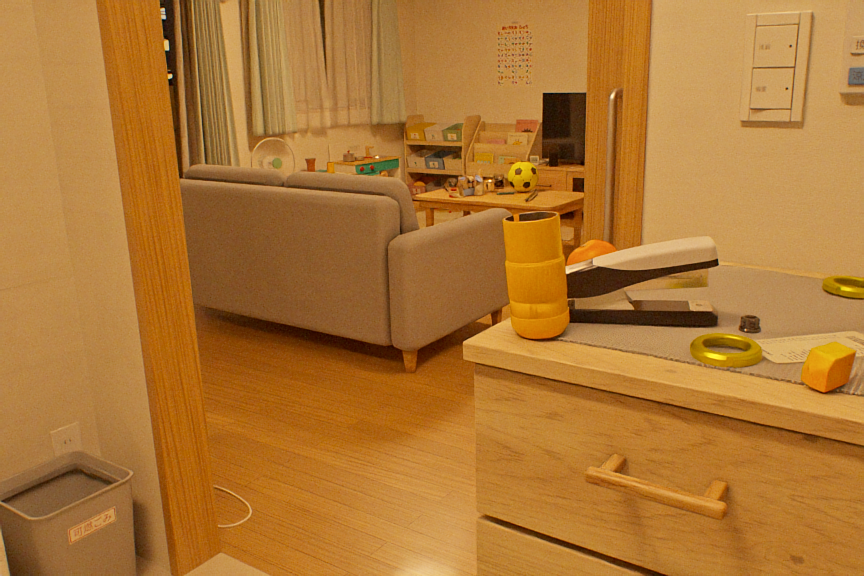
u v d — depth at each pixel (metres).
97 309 1.815
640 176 1.013
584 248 0.827
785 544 0.583
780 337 0.689
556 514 0.694
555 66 6.476
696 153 0.972
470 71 6.933
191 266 3.676
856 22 0.835
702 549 0.622
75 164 1.730
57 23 1.647
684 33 0.947
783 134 0.912
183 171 5.407
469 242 3.268
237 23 5.486
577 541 0.688
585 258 0.817
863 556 0.553
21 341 1.757
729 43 0.921
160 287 1.726
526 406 0.685
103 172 1.678
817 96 0.883
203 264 3.623
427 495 2.227
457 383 3.029
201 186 3.529
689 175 0.983
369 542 2.008
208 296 3.657
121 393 1.841
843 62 0.851
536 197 4.898
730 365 0.621
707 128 0.958
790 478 0.569
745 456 0.584
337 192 3.171
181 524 1.861
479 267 3.362
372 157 6.468
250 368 3.229
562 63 6.436
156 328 1.731
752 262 0.965
